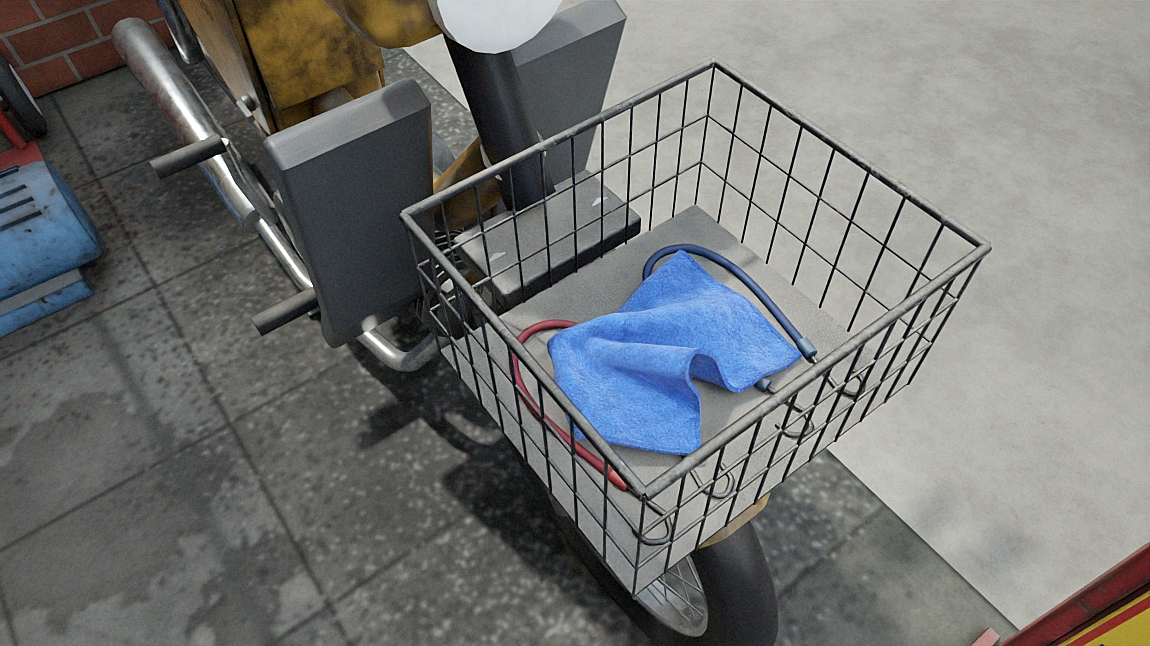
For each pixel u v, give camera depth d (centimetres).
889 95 193.5
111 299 157.7
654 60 204.0
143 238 167.8
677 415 62.9
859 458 134.0
